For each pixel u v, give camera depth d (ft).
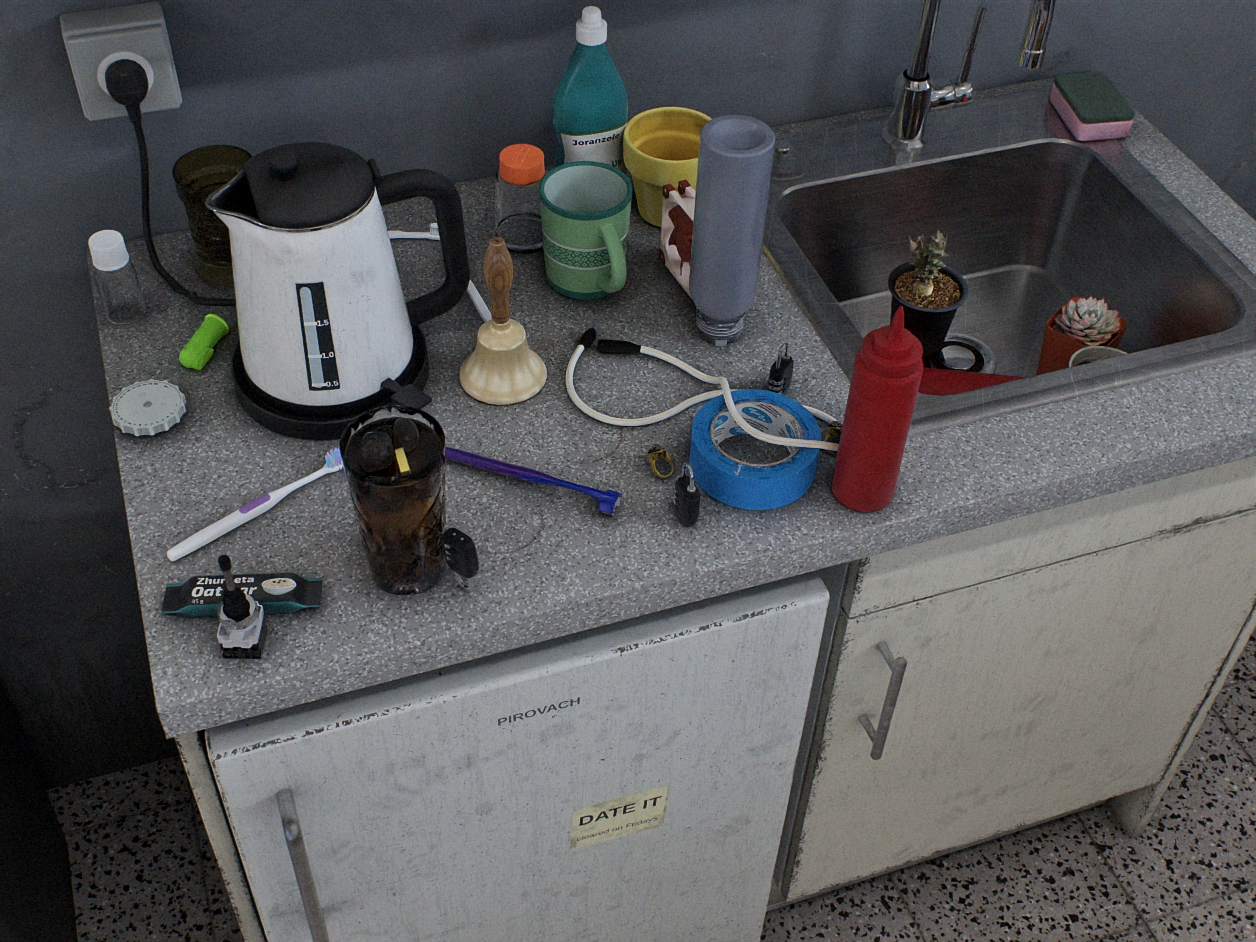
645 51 5.131
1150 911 6.569
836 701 5.003
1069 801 6.271
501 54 4.948
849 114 5.611
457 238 4.265
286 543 4.025
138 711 6.682
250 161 4.046
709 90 5.339
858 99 5.602
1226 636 5.666
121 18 4.338
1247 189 6.741
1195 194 5.300
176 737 3.945
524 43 4.948
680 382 4.525
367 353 4.200
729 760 4.738
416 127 5.035
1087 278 5.632
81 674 6.383
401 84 4.900
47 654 6.226
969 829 6.123
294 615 3.852
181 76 4.620
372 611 3.868
